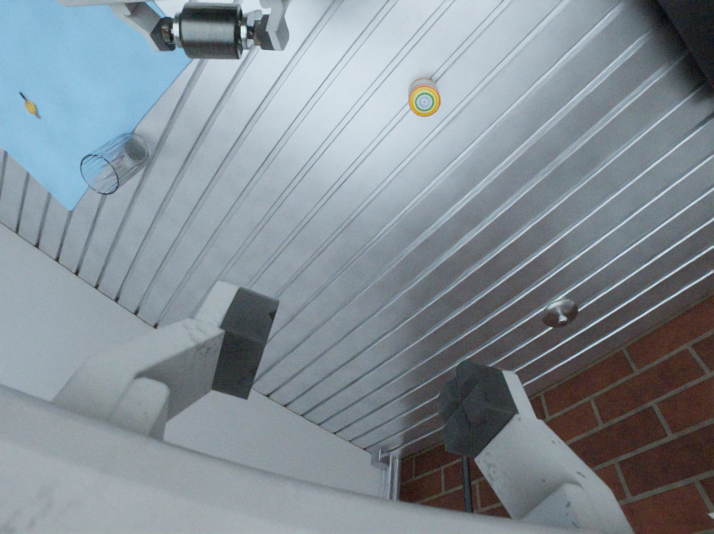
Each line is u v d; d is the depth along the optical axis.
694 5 0.361
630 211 0.552
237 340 0.072
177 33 0.228
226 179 0.613
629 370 0.737
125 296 0.802
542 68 0.463
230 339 0.072
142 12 0.233
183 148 0.591
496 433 0.084
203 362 0.070
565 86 0.471
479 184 0.578
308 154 0.574
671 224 0.553
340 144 0.559
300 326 0.777
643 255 0.590
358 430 0.967
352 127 0.543
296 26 0.475
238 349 0.073
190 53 0.238
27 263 0.727
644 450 0.621
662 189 0.532
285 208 0.630
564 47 0.445
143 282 0.769
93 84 0.543
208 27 0.226
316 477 0.874
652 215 0.550
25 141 0.613
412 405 0.879
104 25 0.492
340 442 0.987
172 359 0.060
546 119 0.499
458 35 0.457
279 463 0.838
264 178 0.604
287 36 0.238
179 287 0.779
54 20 0.494
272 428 0.886
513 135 0.518
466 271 0.668
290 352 0.833
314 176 0.592
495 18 0.441
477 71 0.478
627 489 0.604
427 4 0.442
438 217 0.605
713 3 0.357
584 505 0.062
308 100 0.528
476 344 0.746
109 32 0.497
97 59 0.521
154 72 0.525
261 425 0.872
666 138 0.484
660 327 0.732
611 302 0.651
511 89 0.484
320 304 0.737
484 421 0.082
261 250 0.683
